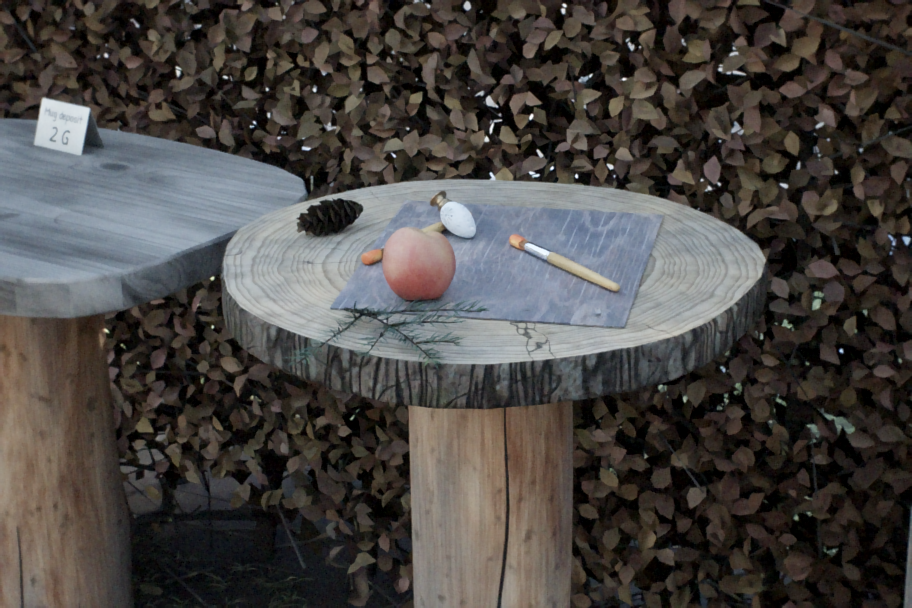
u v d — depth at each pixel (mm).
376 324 2375
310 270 2533
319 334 2349
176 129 3524
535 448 2554
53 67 3691
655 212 2722
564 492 2616
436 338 2338
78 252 2712
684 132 3031
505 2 3140
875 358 2951
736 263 2551
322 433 3862
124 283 2655
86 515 3025
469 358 2286
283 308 2421
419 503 2620
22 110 3960
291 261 2561
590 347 2313
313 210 2643
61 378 2945
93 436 3010
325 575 4080
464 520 2578
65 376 2948
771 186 2967
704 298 2446
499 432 2534
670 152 3047
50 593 3039
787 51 3057
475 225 2669
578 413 3372
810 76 2885
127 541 3117
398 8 3429
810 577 3124
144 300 2684
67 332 2932
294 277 2511
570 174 3114
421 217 2698
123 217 2836
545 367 2283
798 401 3262
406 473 3682
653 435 3213
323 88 3373
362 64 3563
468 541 2587
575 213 2710
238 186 2954
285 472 4491
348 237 2638
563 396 2301
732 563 3189
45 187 2952
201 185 2958
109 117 3644
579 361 2293
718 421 3133
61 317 2644
